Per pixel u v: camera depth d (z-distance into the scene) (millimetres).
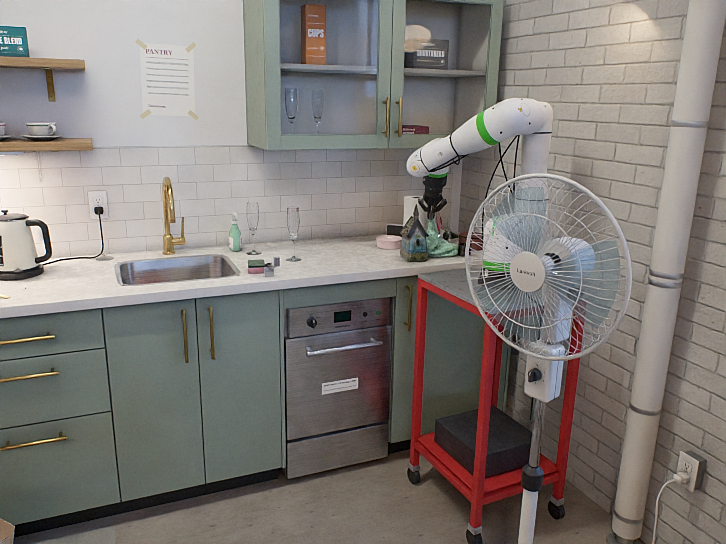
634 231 2208
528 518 1613
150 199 2634
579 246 1434
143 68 2506
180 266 2590
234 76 2652
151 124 2571
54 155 2450
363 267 2488
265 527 2334
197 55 2574
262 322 2338
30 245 2268
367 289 2480
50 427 2129
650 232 2144
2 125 2237
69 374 2109
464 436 2379
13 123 2378
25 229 2247
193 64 2576
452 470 2335
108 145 2528
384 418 2685
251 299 2298
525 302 2069
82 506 2245
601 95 2293
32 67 2233
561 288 1455
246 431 2428
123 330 2143
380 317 2547
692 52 1799
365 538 2286
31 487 2155
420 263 2564
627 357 2289
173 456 2334
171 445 2320
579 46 2373
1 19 2280
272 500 2490
